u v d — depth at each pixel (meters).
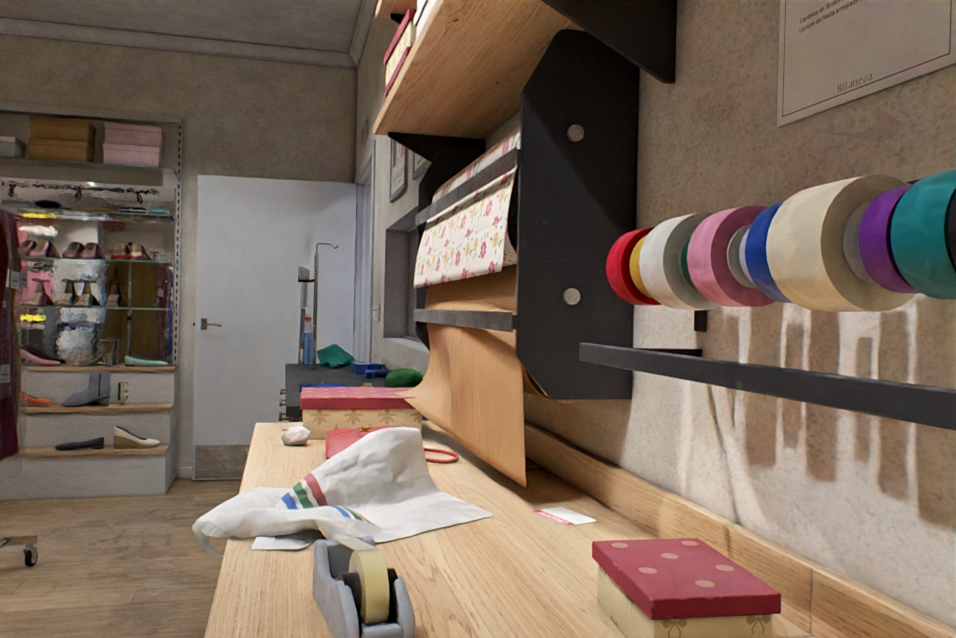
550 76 1.021
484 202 1.205
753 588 0.616
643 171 1.038
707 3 0.888
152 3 4.522
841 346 0.663
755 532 0.778
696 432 0.892
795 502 0.718
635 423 1.047
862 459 0.637
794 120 0.727
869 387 0.429
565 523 1.001
